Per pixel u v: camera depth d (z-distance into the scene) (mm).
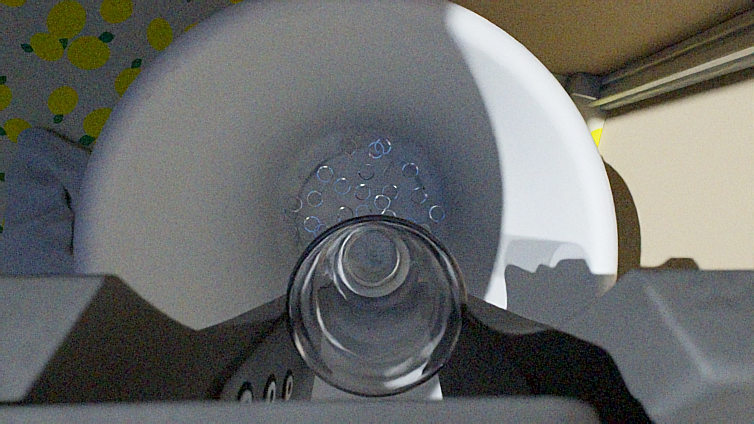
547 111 208
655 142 386
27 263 477
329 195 476
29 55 461
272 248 453
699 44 321
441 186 478
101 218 206
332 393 305
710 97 334
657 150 381
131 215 225
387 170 475
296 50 236
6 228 474
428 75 263
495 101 240
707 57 308
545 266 258
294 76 272
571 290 230
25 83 463
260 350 72
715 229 301
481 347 79
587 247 218
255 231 415
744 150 292
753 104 294
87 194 202
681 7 296
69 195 472
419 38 219
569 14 338
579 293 223
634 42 362
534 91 206
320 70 274
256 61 231
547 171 237
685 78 351
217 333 71
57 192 451
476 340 82
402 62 256
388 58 255
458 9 200
